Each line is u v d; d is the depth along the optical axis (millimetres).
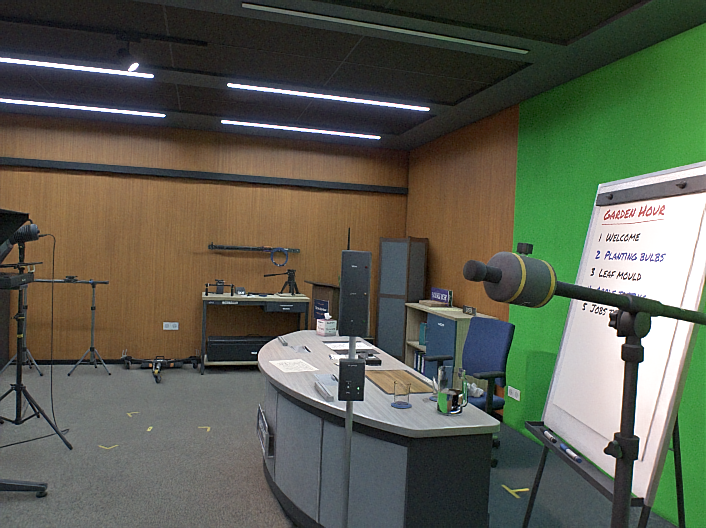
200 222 6231
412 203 6746
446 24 3016
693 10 2664
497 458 3750
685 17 2747
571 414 1925
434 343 4934
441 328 4804
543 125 4167
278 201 6470
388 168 6838
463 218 5409
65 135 5802
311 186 6514
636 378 987
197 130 6182
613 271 1877
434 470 2126
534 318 4194
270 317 6495
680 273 1528
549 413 2098
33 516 2658
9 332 5721
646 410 1532
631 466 988
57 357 5862
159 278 6129
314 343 3803
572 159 3821
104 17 3169
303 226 6565
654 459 1458
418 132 5823
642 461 1504
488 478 2195
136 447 3643
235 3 2865
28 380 5161
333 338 4050
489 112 4857
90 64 3971
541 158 4180
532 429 2043
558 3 2743
